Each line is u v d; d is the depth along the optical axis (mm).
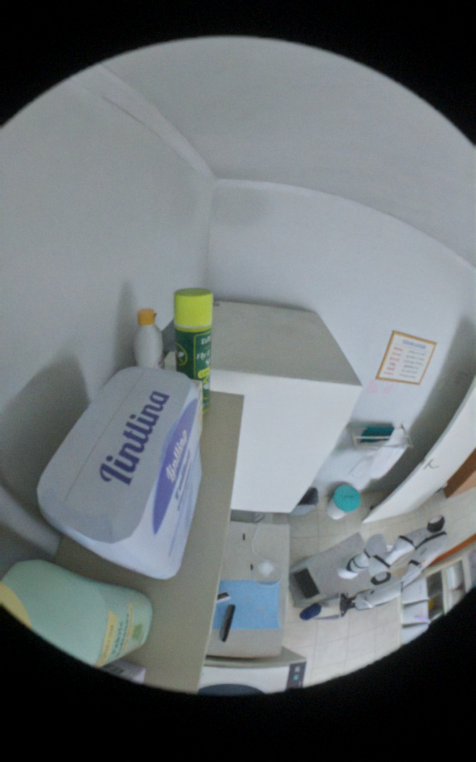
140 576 186
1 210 86
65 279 224
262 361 626
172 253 586
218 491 328
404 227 767
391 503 1413
